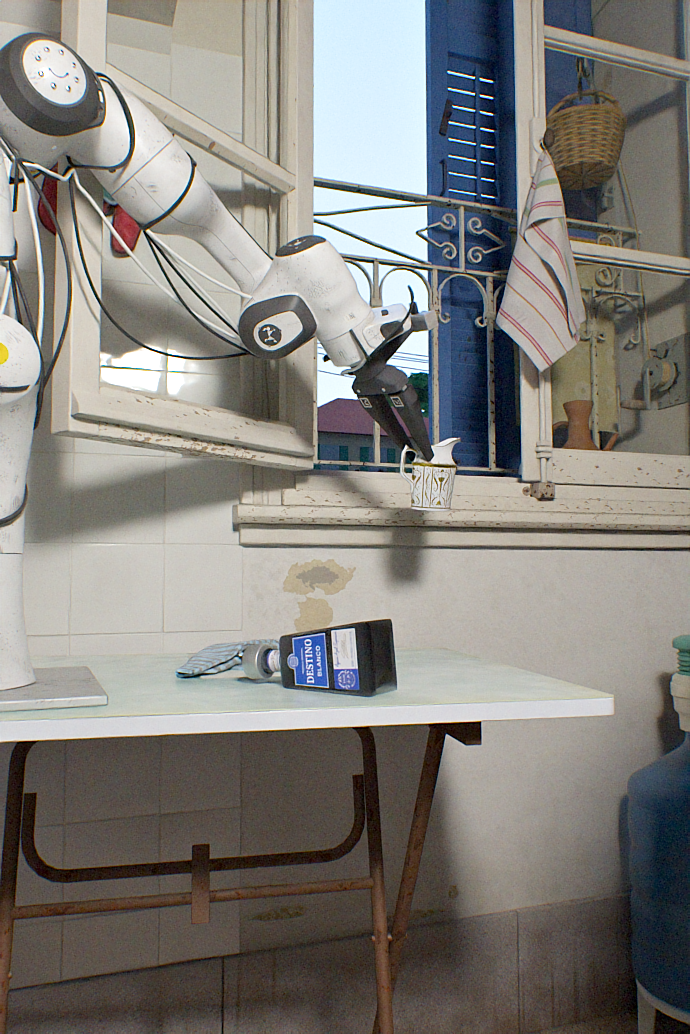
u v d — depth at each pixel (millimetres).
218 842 1377
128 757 1339
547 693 855
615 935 1609
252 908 1395
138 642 1357
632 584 1700
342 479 1491
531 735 1597
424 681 952
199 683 939
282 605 1450
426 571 1547
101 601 1342
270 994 1378
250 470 1417
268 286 1090
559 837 1601
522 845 1573
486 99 2230
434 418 1891
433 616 1545
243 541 1414
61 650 1316
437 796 1522
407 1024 1454
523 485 1617
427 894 1502
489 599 1587
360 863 1464
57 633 1316
